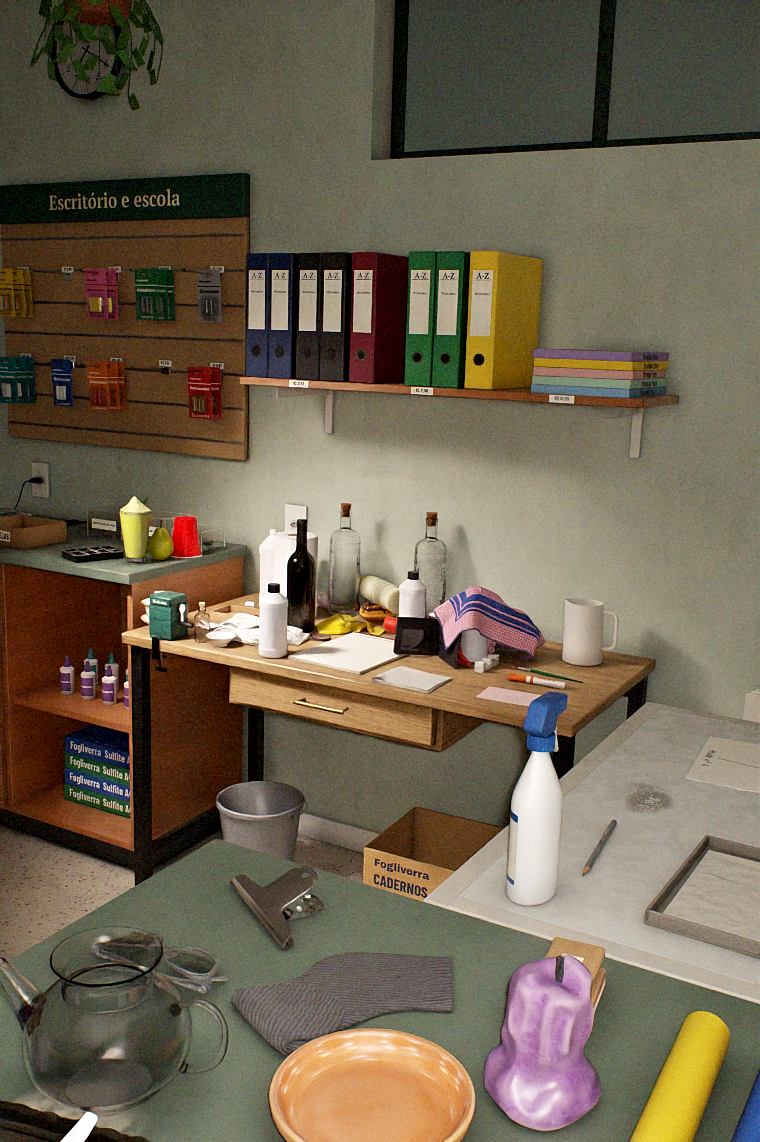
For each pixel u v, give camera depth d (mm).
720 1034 950
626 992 1070
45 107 3585
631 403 2498
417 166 2983
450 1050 975
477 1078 939
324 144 3110
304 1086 909
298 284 2882
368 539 3248
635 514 2843
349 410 3209
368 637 2944
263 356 2971
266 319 2947
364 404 3182
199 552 3256
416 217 3009
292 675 2688
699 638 2813
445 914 1204
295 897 1178
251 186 3250
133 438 3599
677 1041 941
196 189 3311
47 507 3871
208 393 3314
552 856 1308
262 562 3277
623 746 1835
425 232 3003
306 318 2886
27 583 3360
